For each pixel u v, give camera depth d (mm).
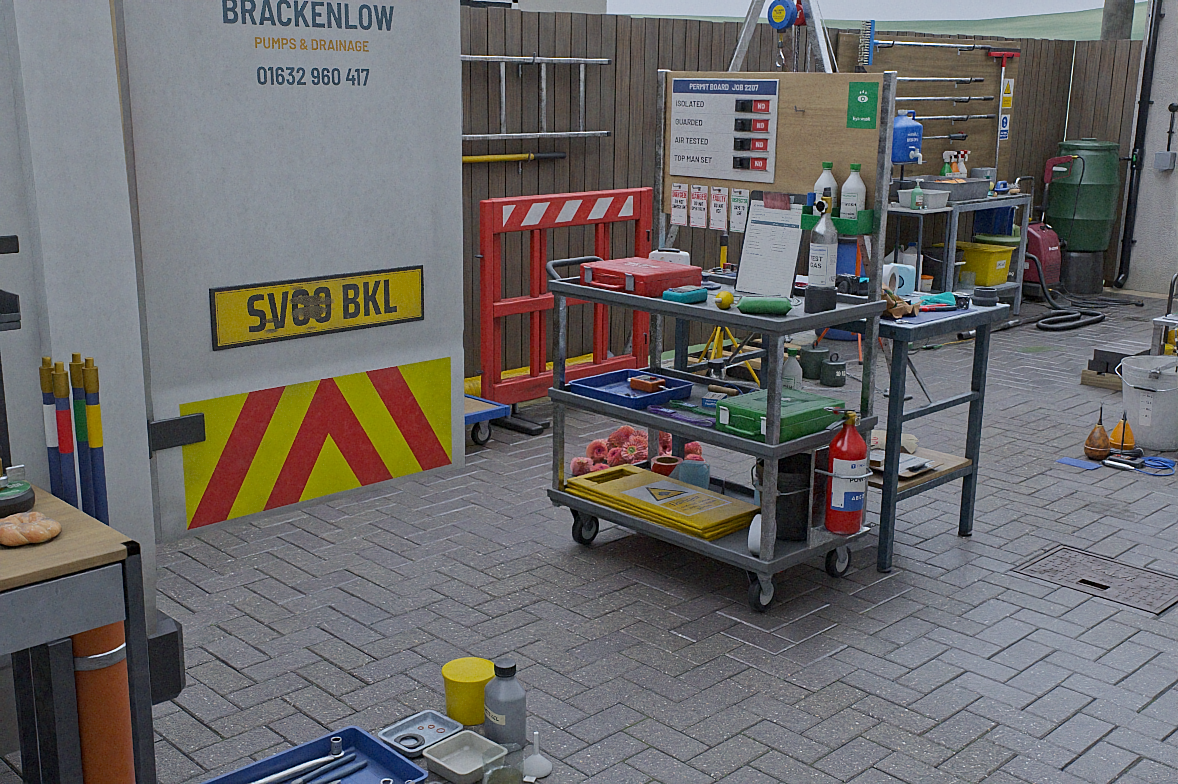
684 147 4201
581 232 6425
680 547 4266
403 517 4521
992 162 9096
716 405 3754
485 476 4988
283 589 3881
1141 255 9574
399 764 2834
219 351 2658
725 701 3221
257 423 2752
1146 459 5326
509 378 5728
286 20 2636
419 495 4756
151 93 2459
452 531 4386
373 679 3310
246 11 2571
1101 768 2943
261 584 3917
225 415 2694
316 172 2744
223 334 2650
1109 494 4894
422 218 2959
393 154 2879
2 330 2001
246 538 4298
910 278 4352
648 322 6282
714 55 6880
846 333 7636
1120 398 6367
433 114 2928
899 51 8039
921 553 4249
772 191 3984
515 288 6183
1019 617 3755
